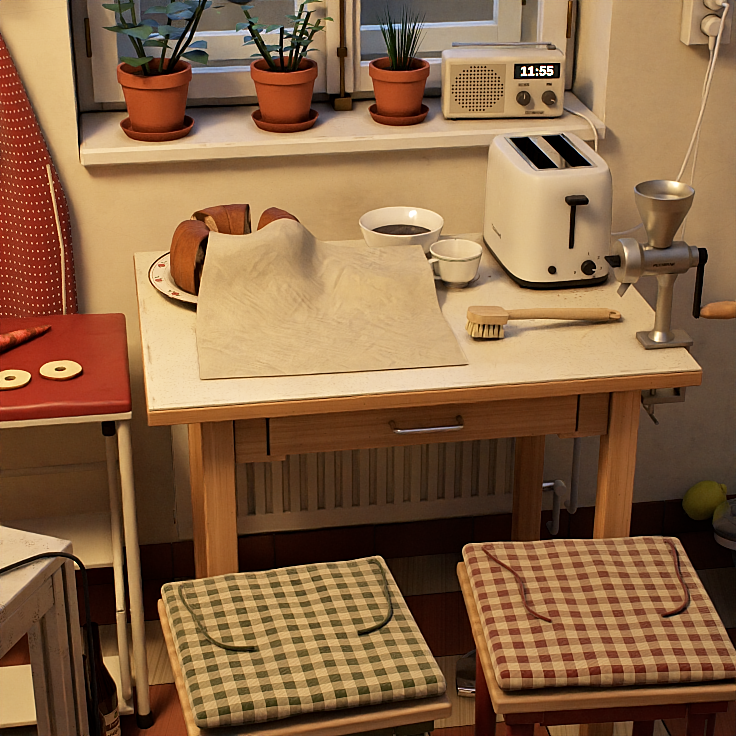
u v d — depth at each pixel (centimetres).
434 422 231.0
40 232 274.5
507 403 231.7
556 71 285.6
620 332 240.8
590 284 258.0
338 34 290.2
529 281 254.7
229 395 221.3
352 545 319.0
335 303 248.8
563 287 256.9
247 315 242.9
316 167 284.8
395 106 285.3
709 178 298.7
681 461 324.6
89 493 305.3
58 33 267.2
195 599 221.1
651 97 289.8
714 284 308.4
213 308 243.2
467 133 283.6
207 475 227.9
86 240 283.5
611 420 235.2
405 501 305.0
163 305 250.0
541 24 297.8
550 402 232.8
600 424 236.1
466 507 307.4
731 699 209.5
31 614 157.9
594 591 222.4
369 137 281.0
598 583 224.0
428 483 303.8
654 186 231.0
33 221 273.5
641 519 327.9
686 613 218.4
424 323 243.1
